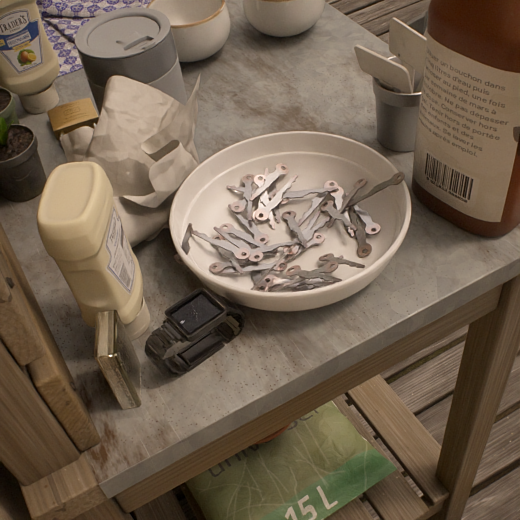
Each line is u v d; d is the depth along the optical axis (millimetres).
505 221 555
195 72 786
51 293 585
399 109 614
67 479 472
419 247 574
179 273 584
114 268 473
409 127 629
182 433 485
